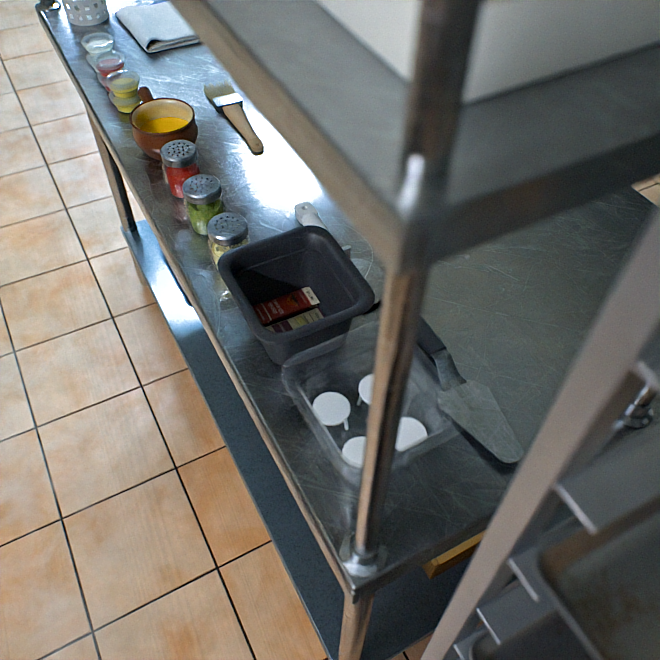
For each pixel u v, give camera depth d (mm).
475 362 854
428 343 839
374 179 296
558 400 325
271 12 400
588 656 621
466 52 250
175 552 1601
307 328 758
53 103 2877
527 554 450
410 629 1260
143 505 1678
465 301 925
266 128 1195
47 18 1449
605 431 327
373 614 1277
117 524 1644
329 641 1244
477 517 717
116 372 1947
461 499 730
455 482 743
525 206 312
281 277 892
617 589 436
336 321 765
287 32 384
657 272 241
